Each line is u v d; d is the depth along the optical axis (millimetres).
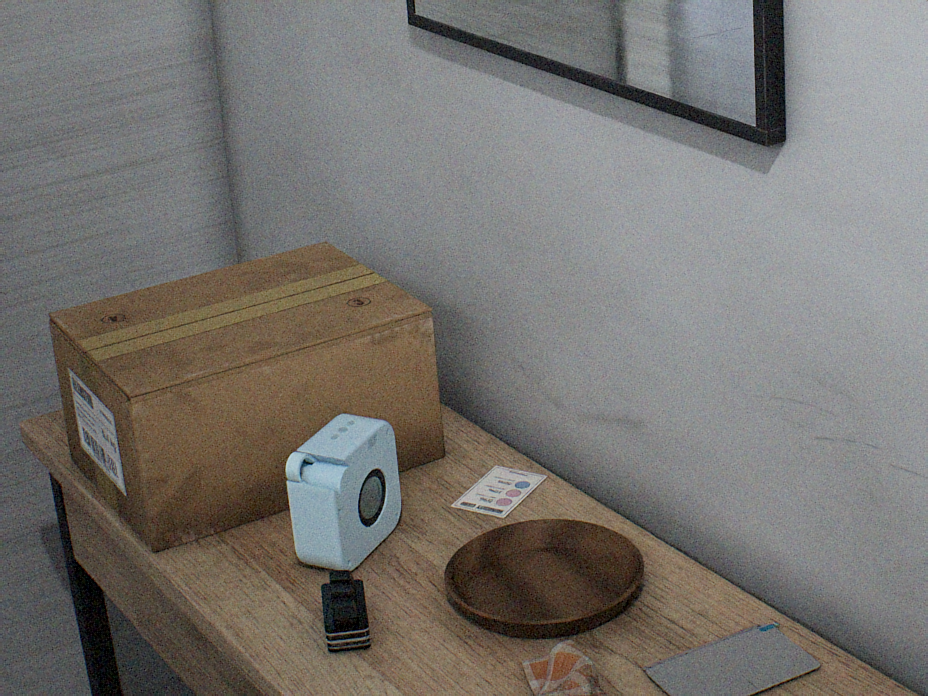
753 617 1285
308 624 1292
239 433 1418
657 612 1297
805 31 1173
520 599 1309
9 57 1803
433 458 1534
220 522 1423
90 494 1487
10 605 1905
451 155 1572
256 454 1431
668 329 1362
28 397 1879
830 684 1200
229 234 1997
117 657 1999
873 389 1187
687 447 1373
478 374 1613
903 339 1154
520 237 1507
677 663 1226
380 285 1555
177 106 1930
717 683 1201
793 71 1190
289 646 1264
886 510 1200
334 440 1364
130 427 1368
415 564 1372
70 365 1481
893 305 1156
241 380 1411
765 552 1319
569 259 1453
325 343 1451
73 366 1473
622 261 1393
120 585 1531
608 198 1391
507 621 1253
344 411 1473
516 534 1381
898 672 1222
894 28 1107
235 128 1940
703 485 1366
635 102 1338
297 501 1340
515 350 1551
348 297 1531
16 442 1879
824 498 1251
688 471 1378
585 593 1315
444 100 1563
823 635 1282
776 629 1262
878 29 1118
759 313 1269
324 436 1371
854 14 1133
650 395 1399
